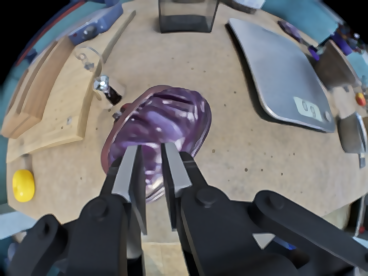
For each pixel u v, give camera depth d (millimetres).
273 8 113
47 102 82
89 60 89
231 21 108
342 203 152
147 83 116
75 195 109
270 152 130
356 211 1163
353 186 160
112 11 57
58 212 105
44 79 56
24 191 71
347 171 154
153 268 948
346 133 128
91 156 111
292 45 121
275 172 131
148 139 97
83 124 103
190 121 103
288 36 142
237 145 126
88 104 104
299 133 135
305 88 119
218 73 124
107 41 90
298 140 135
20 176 64
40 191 100
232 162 126
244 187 127
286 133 133
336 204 149
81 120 98
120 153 97
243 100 127
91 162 111
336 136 148
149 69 116
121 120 101
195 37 120
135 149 54
